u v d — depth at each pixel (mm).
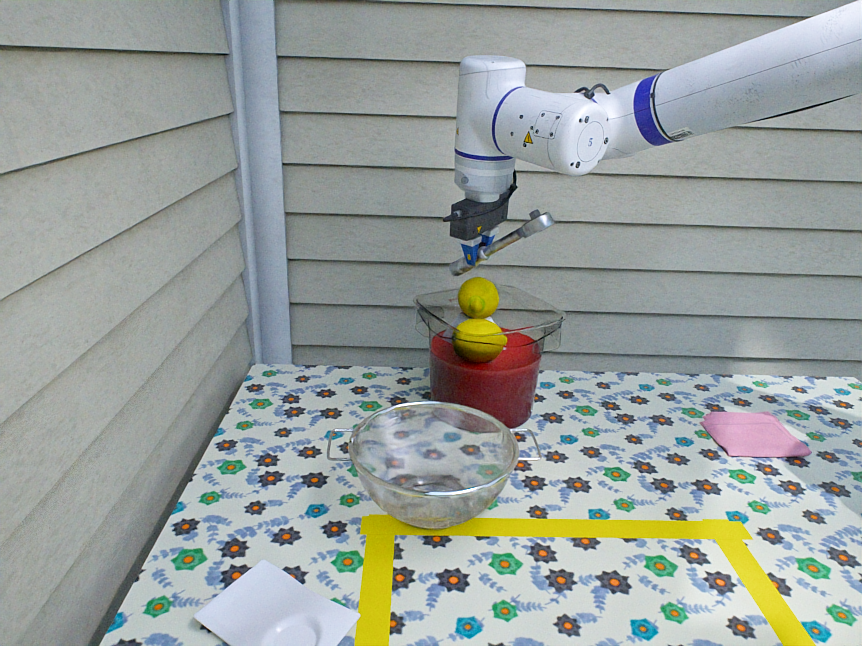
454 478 1023
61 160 707
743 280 1528
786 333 1576
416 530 907
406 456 1076
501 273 1519
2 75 601
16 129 616
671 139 915
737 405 1278
